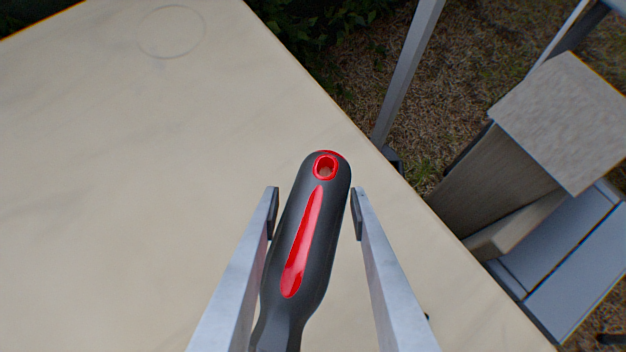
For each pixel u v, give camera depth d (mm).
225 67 345
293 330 145
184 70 342
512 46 1333
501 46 1329
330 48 1296
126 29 359
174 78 338
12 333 252
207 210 291
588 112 267
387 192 302
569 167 266
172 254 277
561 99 273
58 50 346
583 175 263
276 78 342
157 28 361
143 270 272
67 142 310
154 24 362
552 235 371
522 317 268
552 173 269
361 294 271
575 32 566
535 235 370
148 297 264
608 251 366
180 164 305
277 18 880
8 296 261
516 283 351
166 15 367
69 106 323
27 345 249
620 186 1132
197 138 315
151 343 253
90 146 309
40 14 589
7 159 302
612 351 945
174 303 264
